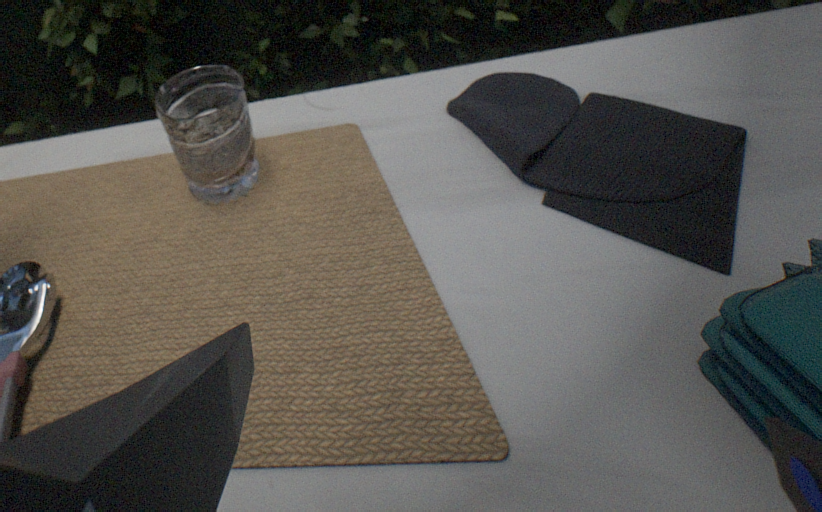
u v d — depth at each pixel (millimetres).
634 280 257
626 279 259
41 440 68
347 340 267
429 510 199
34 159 540
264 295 306
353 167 389
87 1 711
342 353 262
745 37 405
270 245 340
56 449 66
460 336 255
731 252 255
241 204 385
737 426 196
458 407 226
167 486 72
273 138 452
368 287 292
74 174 488
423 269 293
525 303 261
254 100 851
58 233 413
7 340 301
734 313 193
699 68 387
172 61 838
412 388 238
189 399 80
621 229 281
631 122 346
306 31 703
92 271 364
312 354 265
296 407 244
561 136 357
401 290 285
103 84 760
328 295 294
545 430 211
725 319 195
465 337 254
